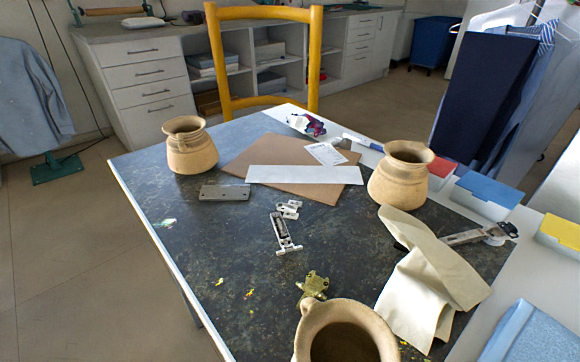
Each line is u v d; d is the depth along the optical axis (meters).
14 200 1.835
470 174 0.558
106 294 1.299
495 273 0.419
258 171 0.625
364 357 0.313
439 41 3.807
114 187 1.952
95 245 1.534
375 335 0.252
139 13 2.317
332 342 0.325
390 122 2.841
